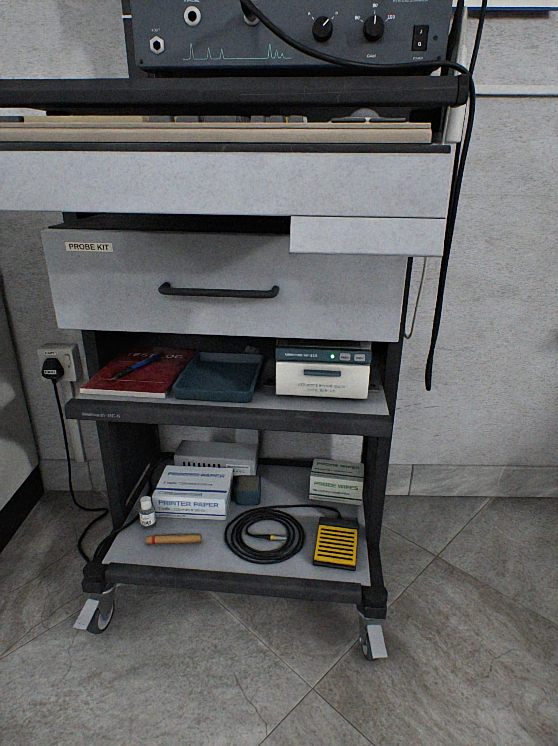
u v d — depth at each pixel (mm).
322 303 704
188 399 819
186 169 455
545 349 1222
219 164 451
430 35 595
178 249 694
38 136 494
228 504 1114
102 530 1252
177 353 990
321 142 471
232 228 718
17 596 1062
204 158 451
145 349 1010
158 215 873
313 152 448
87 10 953
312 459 1362
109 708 848
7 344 1188
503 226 1104
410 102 570
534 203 1084
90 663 923
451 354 1230
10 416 1205
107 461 1005
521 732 817
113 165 461
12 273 1163
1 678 895
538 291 1163
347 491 1119
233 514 1097
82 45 976
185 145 457
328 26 588
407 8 587
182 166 455
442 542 1221
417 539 1230
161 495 1068
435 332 717
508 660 934
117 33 967
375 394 846
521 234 1111
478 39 684
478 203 1085
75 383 1277
